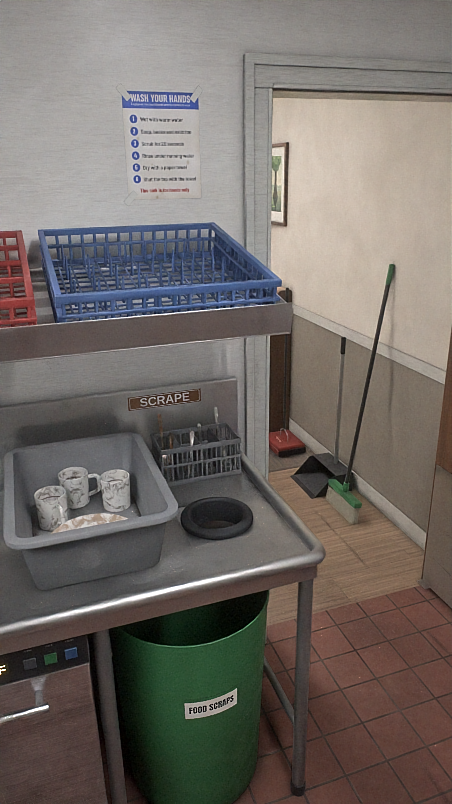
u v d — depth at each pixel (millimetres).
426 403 2851
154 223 1751
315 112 3485
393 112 2801
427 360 2801
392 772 1904
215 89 1684
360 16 1749
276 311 1384
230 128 1733
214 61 1659
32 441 1821
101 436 1802
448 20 1840
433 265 2673
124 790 1595
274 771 1913
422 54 1849
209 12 1614
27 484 1733
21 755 1410
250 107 1710
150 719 1643
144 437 1941
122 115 1628
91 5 1520
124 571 1437
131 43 1578
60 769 1463
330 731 2047
